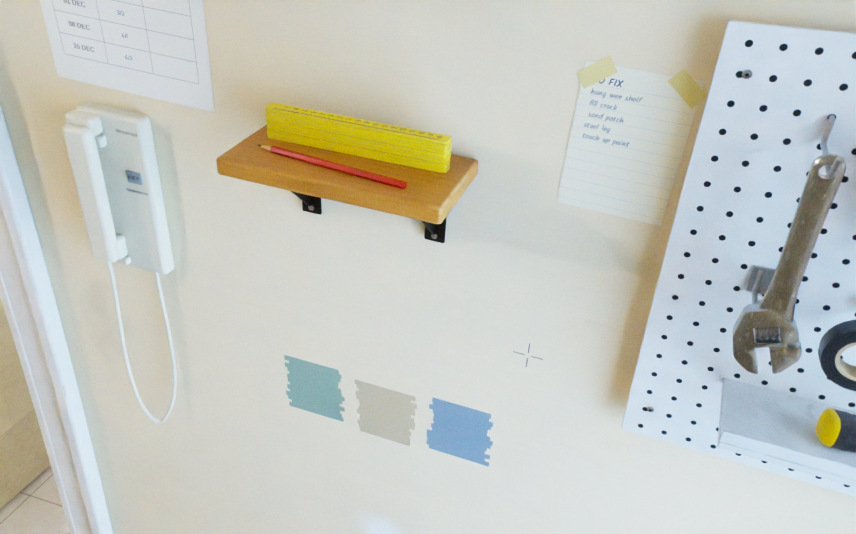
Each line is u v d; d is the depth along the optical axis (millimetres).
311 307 998
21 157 1040
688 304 782
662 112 719
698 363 812
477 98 774
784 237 715
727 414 764
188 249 1021
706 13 667
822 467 708
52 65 943
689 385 830
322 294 980
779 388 795
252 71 850
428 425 1032
